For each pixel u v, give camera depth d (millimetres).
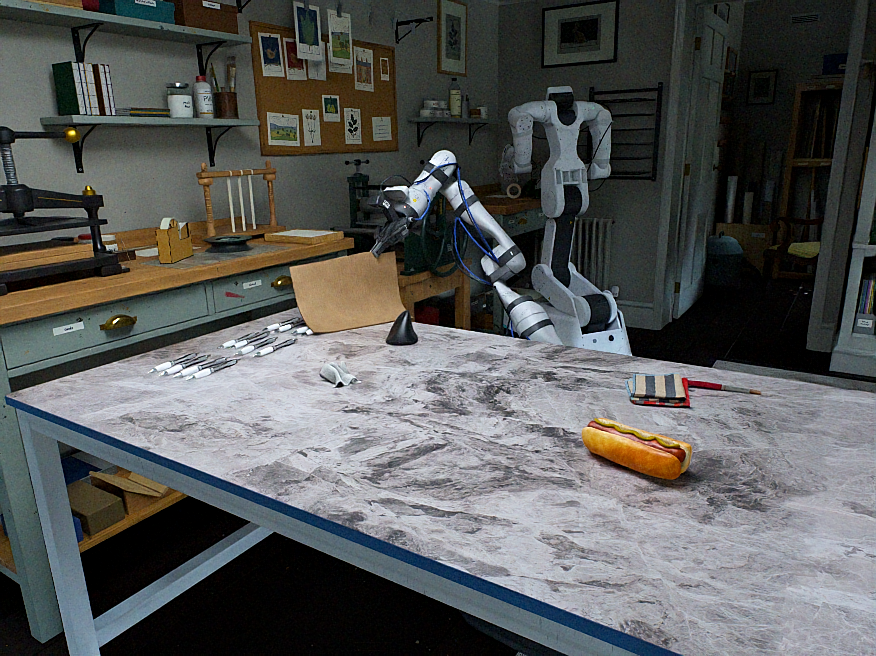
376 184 3496
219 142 2615
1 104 1944
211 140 2576
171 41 2380
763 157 6066
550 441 978
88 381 1279
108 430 1052
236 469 914
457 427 1034
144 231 2341
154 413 1116
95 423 1080
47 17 1912
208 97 2393
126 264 1967
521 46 4315
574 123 3255
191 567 1591
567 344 3179
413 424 1049
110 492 1989
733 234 5902
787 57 5773
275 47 2775
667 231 4089
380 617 1724
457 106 3848
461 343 1469
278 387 1224
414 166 3769
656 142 3977
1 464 1515
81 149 2125
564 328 3191
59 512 1282
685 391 1140
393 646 1623
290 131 2910
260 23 2685
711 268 5115
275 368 1330
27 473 1567
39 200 1713
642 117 4011
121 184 2293
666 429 1010
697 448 946
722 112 5655
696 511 786
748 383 1192
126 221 2327
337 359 1378
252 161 2768
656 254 4169
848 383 3264
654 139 3980
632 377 1235
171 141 2434
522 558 705
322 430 1034
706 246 5014
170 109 2304
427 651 1605
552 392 1170
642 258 4224
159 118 2177
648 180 4083
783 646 575
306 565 1946
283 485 868
